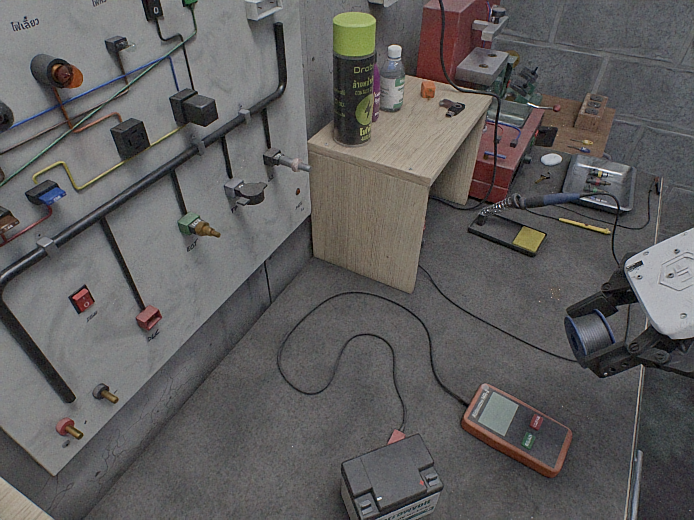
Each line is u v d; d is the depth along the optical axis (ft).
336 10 2.629
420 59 3.336
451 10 3.043
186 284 2.114
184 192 1.902
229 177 2.099
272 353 2.763
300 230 3.154
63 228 1.476
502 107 4.368
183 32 1.629
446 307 3.024
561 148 4.832
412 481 1.906
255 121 2.157
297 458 2.317
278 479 2.244
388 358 2.741
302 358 2.739
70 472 2.011
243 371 2.674
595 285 3.170
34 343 1.486
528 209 3.770
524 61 5.685
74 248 1.536
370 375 2.659
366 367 2.697
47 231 1.432
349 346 2.801
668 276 1.358
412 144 2.711
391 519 1.963
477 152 3.502
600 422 2.460
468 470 2.278
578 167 4.199
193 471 2.269
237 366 2.698
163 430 2.418
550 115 5.354
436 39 3.197
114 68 1.446
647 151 5.635
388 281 3.132
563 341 2.834
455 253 3.393
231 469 2.277
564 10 5.174
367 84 2.453
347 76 2.399
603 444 2.375
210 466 2.287
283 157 2.286
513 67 5.417
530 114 4.143
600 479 2.250
